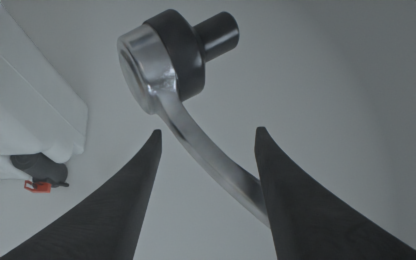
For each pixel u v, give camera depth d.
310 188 0.109
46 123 0.323
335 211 0.096
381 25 0.360
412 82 0.344
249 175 0.162
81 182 0.404
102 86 0.421
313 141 0.354
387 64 0.352
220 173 0.158
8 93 0.273
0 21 0.263
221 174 0.158
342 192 0.339
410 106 0.340
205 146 0.161
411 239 0.319
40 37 0.455
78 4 0.451
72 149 0.369
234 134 0.374
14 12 0.472
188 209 0.370
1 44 0.264
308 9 0.381
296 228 0.093
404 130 0.337
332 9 0.375
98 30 0.437
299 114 0.362
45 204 0.409
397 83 0.346
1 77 0.266
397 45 0.353
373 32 0.361
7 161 0.362
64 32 0.448
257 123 0.371
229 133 0.375
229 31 0.166
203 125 0.384
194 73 0.161
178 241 0.366
